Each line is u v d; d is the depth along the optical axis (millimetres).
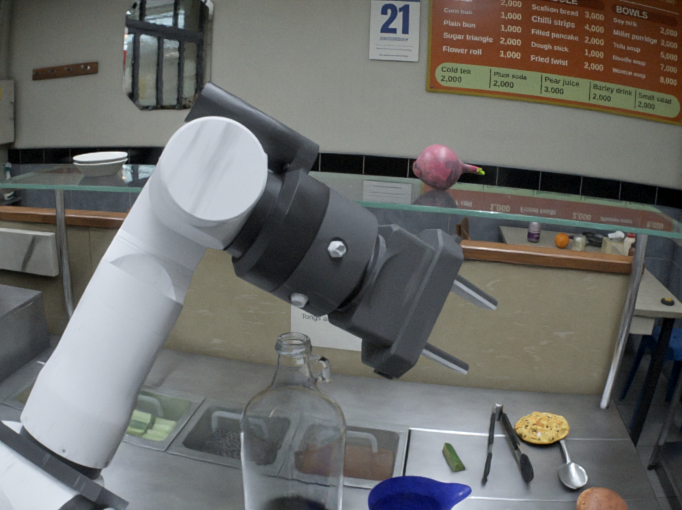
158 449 818
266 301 1096
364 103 3035
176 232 407
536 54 2757
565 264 957
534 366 1029
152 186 366
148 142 3340
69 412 308
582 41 2677
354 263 375
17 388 940
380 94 3004
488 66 2832
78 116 3383
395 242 407
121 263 376
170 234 405
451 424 933
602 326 980
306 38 2987
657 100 2670
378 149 3094
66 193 3553
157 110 3270
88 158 958
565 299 981
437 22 2815
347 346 1088
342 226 374
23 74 3377
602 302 967
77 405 311
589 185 2904
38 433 304
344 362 1101
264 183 334
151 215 400
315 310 395
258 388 1036
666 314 1845
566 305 983
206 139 320
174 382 1035
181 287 392
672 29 2522
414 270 413
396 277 408
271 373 1096
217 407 963
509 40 2766
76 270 1169
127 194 3460
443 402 1006
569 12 2644
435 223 3143
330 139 3129
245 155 329
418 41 2867
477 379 1059
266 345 1124
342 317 411
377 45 2916
